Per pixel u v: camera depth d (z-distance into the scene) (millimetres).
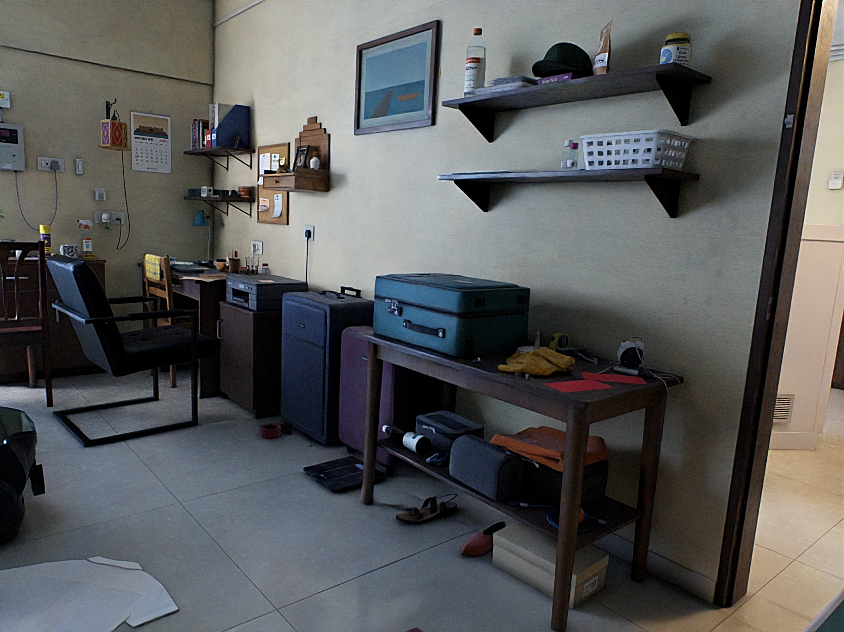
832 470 3169
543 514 1957
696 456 1975
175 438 3135
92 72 4214
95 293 2924
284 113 3905
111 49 4244
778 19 1711
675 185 1957
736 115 1813
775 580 2118
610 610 1903
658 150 2005
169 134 4594
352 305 3061
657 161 1985
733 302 1855
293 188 3430
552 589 1946
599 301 2214
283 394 3386
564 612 1778
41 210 4151
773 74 1730
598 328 2225
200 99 4704
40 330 3452
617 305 2159
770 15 1725
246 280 3510
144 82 4434
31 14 3924
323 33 3496
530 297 2459
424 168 2902
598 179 2083
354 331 2892
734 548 1925
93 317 2934
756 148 1776
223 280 3775
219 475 2725
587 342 2265
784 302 1831
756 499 1948
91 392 3826
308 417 3187
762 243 1781
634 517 1971
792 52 1690
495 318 2122
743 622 1878
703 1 1864
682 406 2000
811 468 3181
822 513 2661
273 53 3964
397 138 3043
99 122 4290
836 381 4907
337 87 3422
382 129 3098
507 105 2372
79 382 4026
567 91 2076
